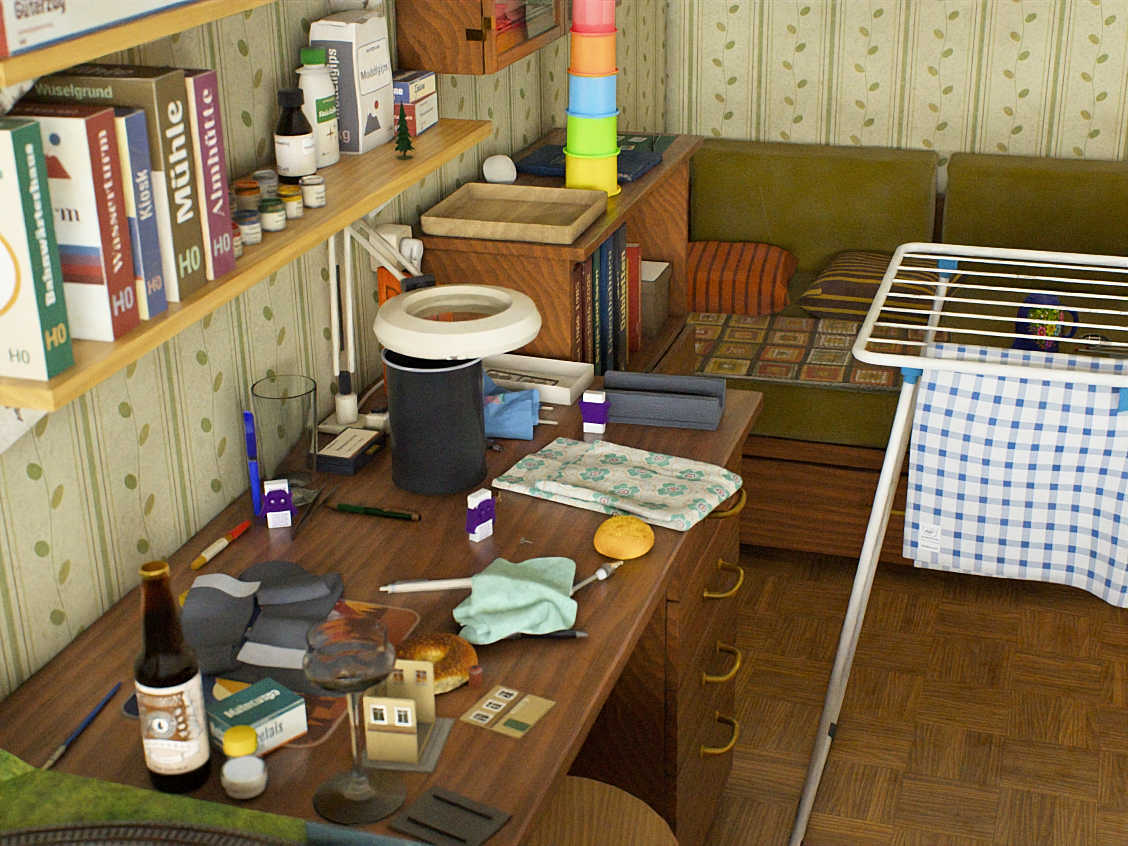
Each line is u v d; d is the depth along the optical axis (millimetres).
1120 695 3010
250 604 1856
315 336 2311
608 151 2714
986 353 2135
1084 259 2523
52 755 1580
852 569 3486
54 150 1430
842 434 3353
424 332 1818
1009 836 2631
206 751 1533
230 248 1681
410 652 1709
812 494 3434
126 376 1851
